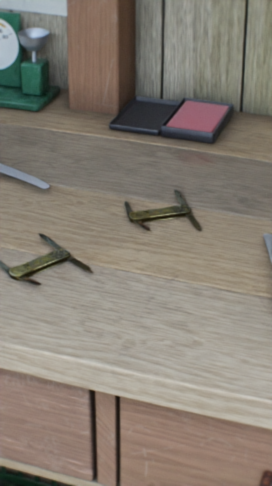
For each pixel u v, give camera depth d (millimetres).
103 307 817
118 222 957
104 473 836
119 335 779
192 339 774
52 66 1305
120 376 741
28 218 965
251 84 1214
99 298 830
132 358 751
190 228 946
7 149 1123
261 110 1227
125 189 1025
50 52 1295
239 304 821
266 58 1188
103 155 1106
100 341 772
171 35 1219
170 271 871
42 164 1084
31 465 868
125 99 1239
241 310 813
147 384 736
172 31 1215
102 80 1204
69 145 1133
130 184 1036
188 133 1137
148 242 920
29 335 779
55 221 959
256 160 1095
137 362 746
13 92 1265
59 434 827
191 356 753
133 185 1034
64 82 1312
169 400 736
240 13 1169
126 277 862
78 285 849
